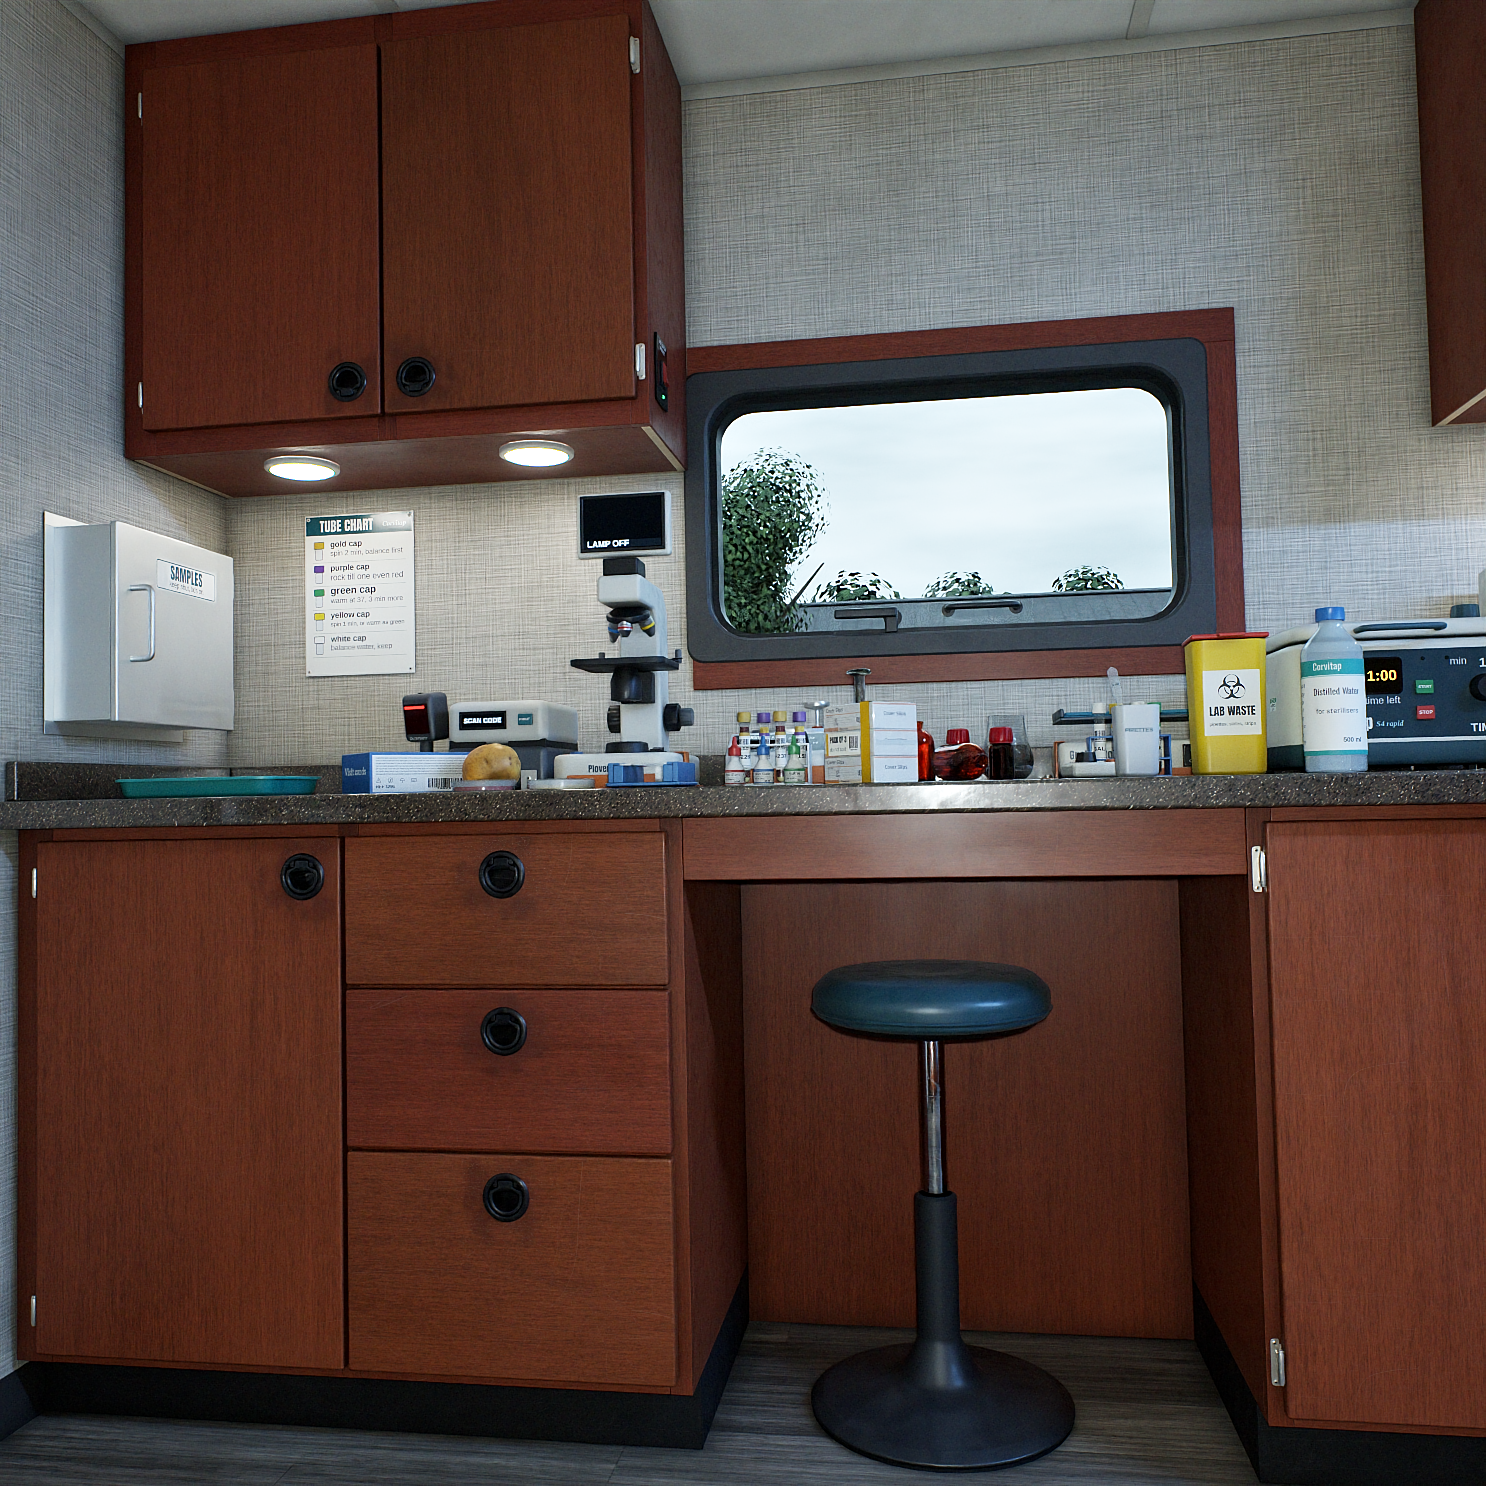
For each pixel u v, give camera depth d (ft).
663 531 6.492
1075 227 7.344
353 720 7.908
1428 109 6.926
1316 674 5.242
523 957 5.697
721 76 7.640
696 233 7.689
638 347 6.579
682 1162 5.620
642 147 6.683
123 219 7.141
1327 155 7.145
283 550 8.023
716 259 7.664
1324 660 5.221
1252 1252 5.405
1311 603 7.067
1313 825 5.207
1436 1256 5.074
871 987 5.831
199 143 7.004
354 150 6.861
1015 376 7.401
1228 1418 5.945
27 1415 6.146
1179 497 7.292
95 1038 6.002
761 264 7.620
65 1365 6.248
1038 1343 6.787
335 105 6.888
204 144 6.999
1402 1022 5.126
